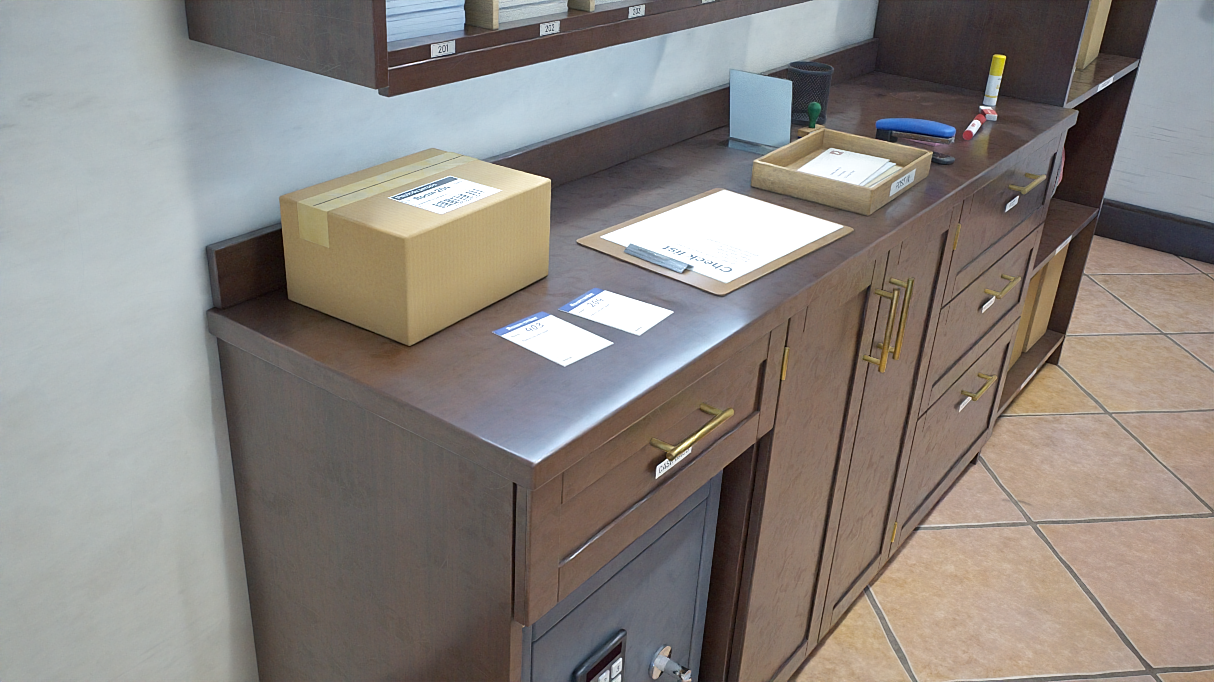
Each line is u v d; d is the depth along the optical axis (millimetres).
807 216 1507
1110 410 2850
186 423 1186
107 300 1062
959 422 2236
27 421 1033
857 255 1403
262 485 1230
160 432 1162
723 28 1849
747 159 1747
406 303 1082
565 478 997
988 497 2455
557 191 1557
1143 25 2647
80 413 1077
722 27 1846
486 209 1144
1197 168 3793
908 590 2147
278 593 1294
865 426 1699
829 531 1717
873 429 1757
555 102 1538
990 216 1935
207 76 1075
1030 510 2417
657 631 1409
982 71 2255
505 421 985
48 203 984
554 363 1089
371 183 1182
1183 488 2532
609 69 1619
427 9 966
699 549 1438
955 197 1670
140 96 1024
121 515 1154
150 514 1185
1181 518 2423
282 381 1131
